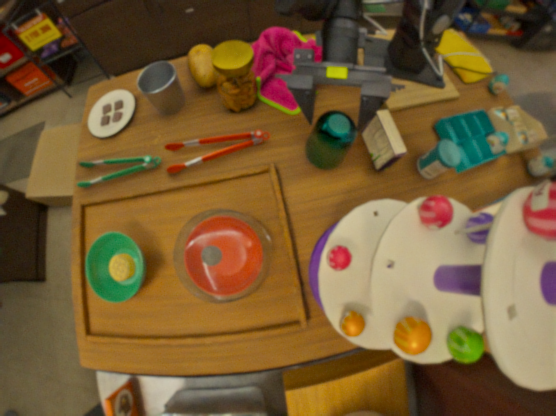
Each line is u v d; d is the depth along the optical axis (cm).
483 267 7.1
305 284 33.3
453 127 38.9
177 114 47.6
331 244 25.5
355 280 23.6
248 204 38.5
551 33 116.9
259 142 42.0
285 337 30.6
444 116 40.4
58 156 127.7
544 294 5.4
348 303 22.8
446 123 39.6
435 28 30.4
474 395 12.3
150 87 46.0
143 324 32.8
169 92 41.7
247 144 41.1
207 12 138.7
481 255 14.2
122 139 47.2
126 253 37.0
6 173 163.0
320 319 30.9
